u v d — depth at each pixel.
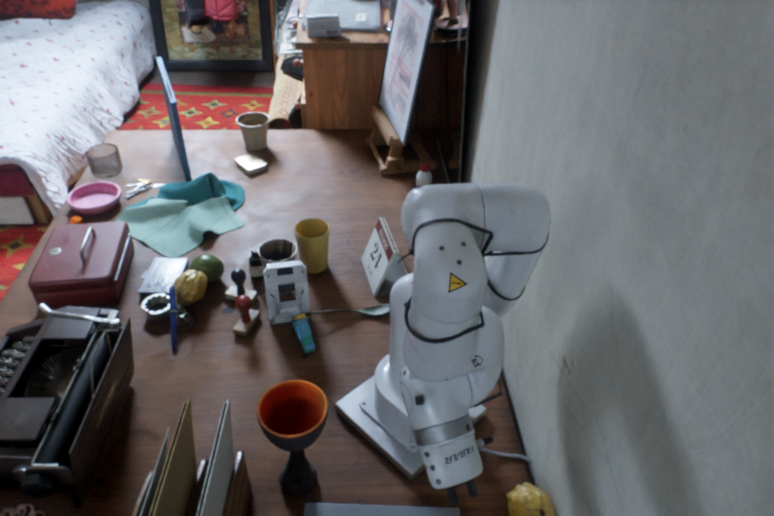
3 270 2.426
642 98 0.586
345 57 1.758
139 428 0.995
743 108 0.438
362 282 1.297
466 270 0.609
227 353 1.129
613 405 0.662
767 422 0.419
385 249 1.239
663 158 0.549
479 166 1.299
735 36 0.445
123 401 1.037
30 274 1.291
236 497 0.814
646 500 0.592
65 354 1.034
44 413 0.896
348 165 1.686
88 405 0.930
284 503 0.899
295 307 1.189
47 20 3.494
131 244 1.343
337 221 1.472
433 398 0.764
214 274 1.252
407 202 0.684
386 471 0.945
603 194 0.678
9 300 1.227
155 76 4.014
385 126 1.622
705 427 0.492
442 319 0.635
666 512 0.555
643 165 0.586
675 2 0.525
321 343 1.154
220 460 0.710
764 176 0.417
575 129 0.756
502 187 0.684
